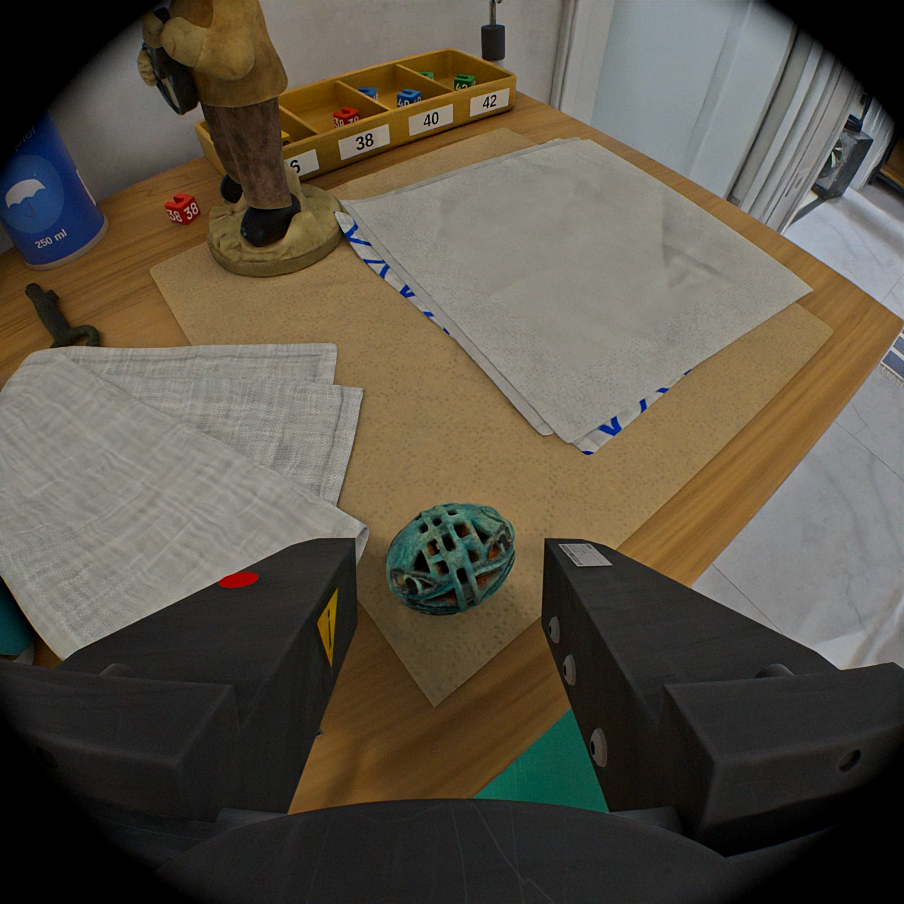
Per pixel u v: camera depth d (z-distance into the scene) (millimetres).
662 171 300
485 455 181
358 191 274
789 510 1043
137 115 267
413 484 174
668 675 64
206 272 234
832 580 956
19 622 129
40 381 178
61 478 159
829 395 204
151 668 63
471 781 127
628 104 1299
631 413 191
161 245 249
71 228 233
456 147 305
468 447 183
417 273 231
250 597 88
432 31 352
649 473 180
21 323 218
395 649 145
